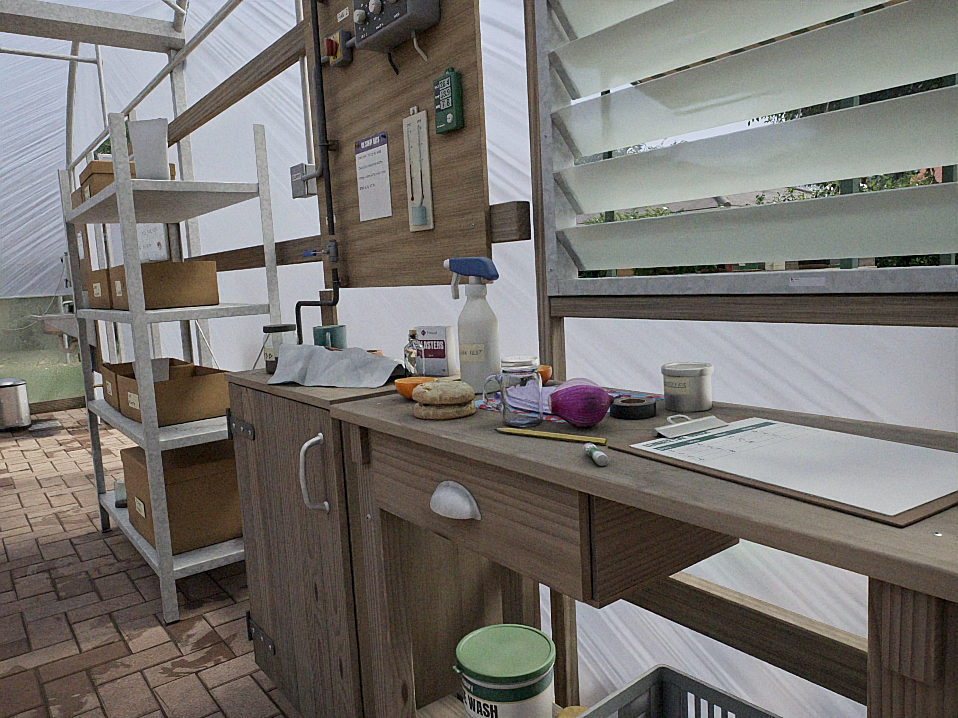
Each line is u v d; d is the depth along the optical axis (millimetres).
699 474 685
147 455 2087
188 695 1764
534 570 824
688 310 1126
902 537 510
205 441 2181
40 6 2790
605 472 709
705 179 1107
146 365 2062
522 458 787
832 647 956
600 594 772
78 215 2593
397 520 1160
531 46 1339
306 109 2091
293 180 2114
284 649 1570
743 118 1065
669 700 1088
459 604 1431
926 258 7137
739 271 2684
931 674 481
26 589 2455
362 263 1851
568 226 1352
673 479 674
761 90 1014
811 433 798
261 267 2535
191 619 2170
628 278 1206
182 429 2248
